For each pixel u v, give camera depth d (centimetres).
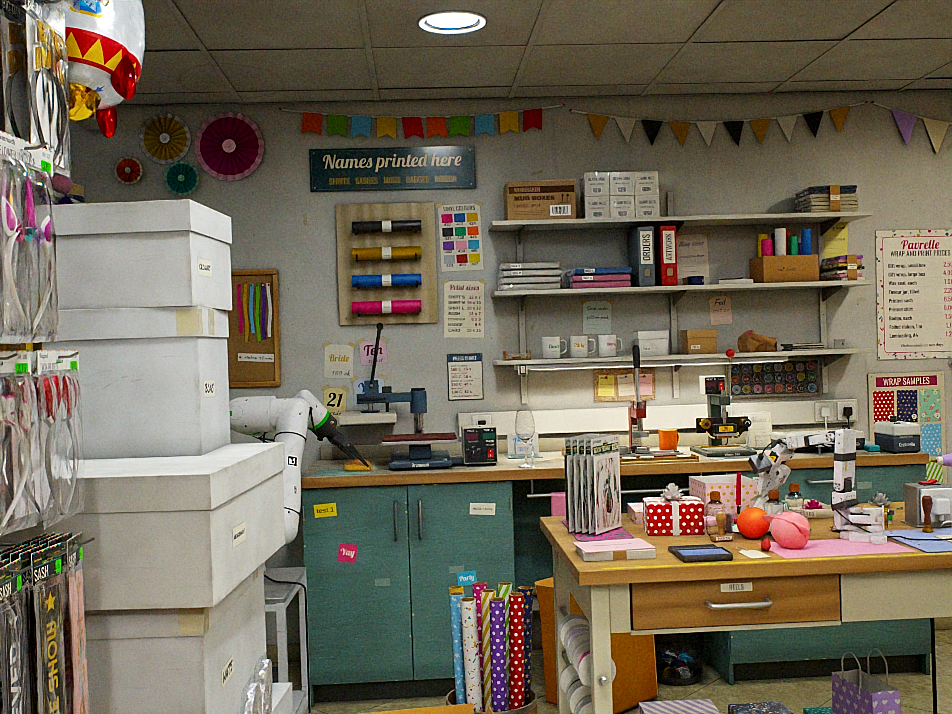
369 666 396.3
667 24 360.6
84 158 450.0
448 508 397.4
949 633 466.7
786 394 466.7
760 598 222.2
